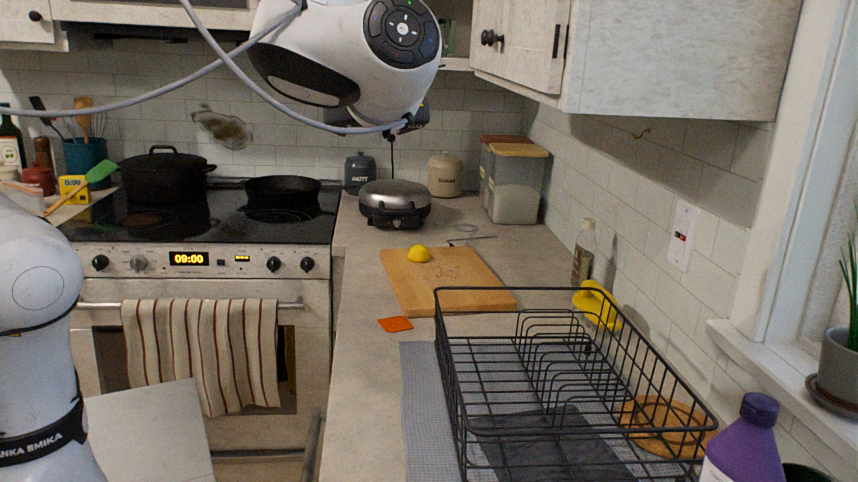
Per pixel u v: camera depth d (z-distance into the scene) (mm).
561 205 1739
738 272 904
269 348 1624
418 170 2218
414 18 510
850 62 729
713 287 968
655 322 1161
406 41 507
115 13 1595
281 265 1623
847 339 717
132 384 1600
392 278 1358
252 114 2089
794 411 731
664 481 797
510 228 1835
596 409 946
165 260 1584
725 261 937
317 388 1757
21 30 1638
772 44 803
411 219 1730
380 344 1110
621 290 1319
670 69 799
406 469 791
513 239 1735
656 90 806
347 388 968
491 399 957
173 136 2084
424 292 1292
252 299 1594
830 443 673
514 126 2204
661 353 1134
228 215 1795
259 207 1891
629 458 837
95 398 935
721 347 883
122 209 1796
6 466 640
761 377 793
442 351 947
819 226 798
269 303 1588
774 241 811
